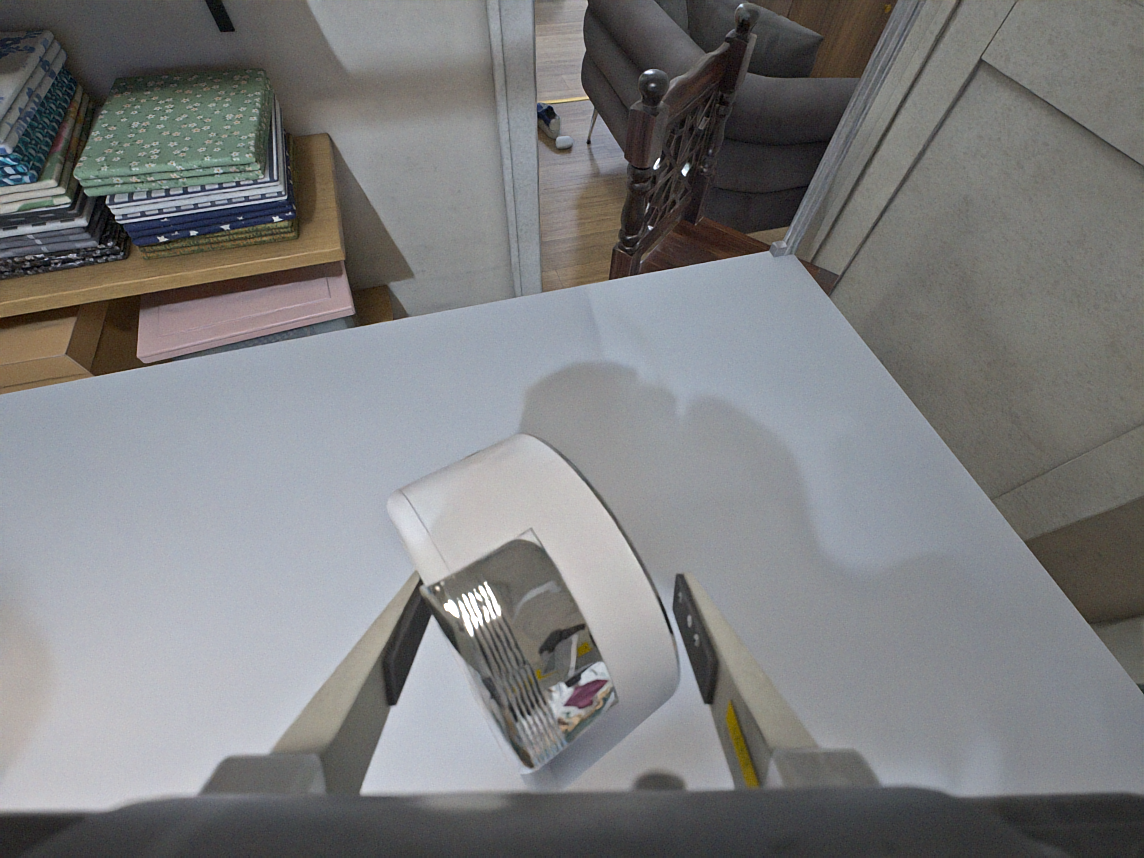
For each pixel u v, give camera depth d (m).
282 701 0.416
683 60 1.338
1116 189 0.832
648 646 0.118
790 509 0.535
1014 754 0.423
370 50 0.750
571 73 2.812
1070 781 0.415
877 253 1.332
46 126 0.561
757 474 0.556
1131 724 0.440
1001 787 0.410
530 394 0.598
